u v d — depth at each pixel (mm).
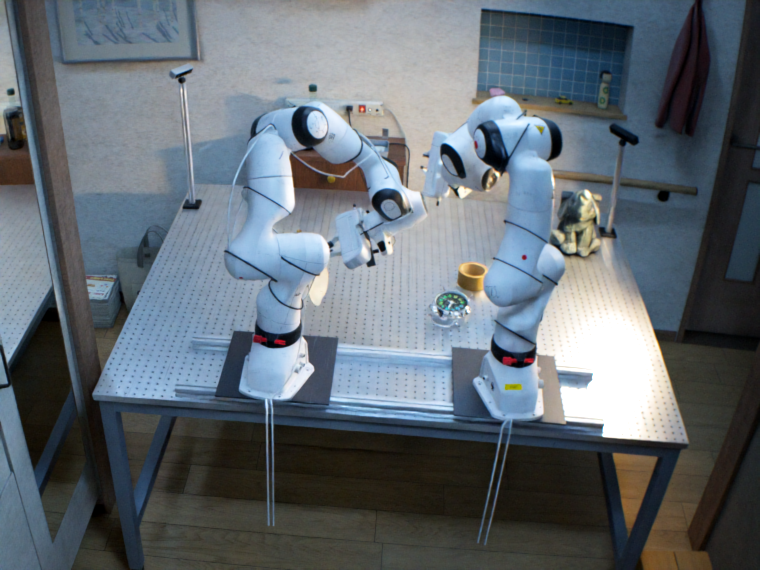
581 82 3091
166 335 2595
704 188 3139
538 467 3119
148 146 3591
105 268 4040
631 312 2539
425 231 2968
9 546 2297
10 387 2230
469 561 2823
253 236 2110
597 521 2894
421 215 2393
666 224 3291
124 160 3656
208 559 2927
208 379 2422
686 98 2817
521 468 3123
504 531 2905
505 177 3346
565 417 2161
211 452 3317
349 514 3028
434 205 3113
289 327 2249
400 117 3284
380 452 3248
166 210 3780
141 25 3227
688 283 3436
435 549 2876
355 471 3184
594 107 3088
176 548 2974
